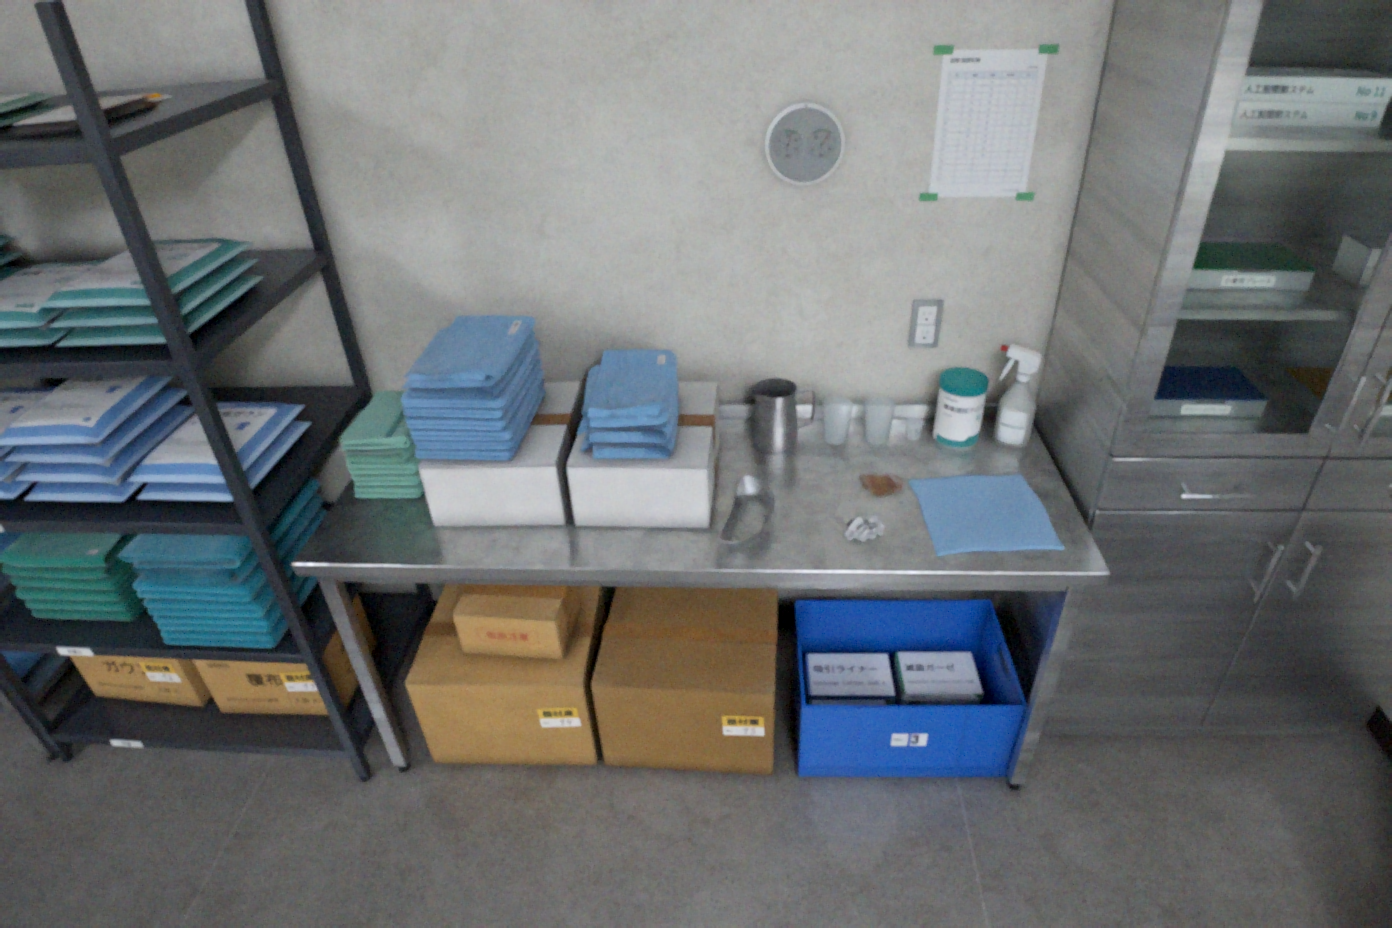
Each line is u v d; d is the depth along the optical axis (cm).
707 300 196.4
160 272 136.1
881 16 159.9
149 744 210.9
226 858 194.7
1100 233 165.0
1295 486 161.5
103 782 213.4
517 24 164.7
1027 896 180.5
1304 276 149.3
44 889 187.9
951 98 167.5
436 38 167.0
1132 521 168.8
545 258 192.8
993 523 171.4
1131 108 149.5
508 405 166.9
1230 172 169.8
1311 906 173.9
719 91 169.8
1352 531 166.8
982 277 188.8
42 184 188.8
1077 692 198.5
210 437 152.7
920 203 180.3
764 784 208.0
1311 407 167.1
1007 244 184.1
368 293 200.5
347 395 209.4
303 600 199.2
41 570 188.9
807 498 181.9
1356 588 175.3
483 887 187.6
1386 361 145.0
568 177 181.8
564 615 202.8
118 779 214.2
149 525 166.7
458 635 202.3
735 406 209.3
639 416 163.7
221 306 160.4
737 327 199.8
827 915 179.4
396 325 205.0
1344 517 164.9
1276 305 146.0
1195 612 181.8
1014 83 165.0
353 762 208.0
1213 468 160.3
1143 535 170.7
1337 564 171.9
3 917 181.9
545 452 172.0
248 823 202.7
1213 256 155.0
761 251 188.8
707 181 180.5
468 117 175.7
